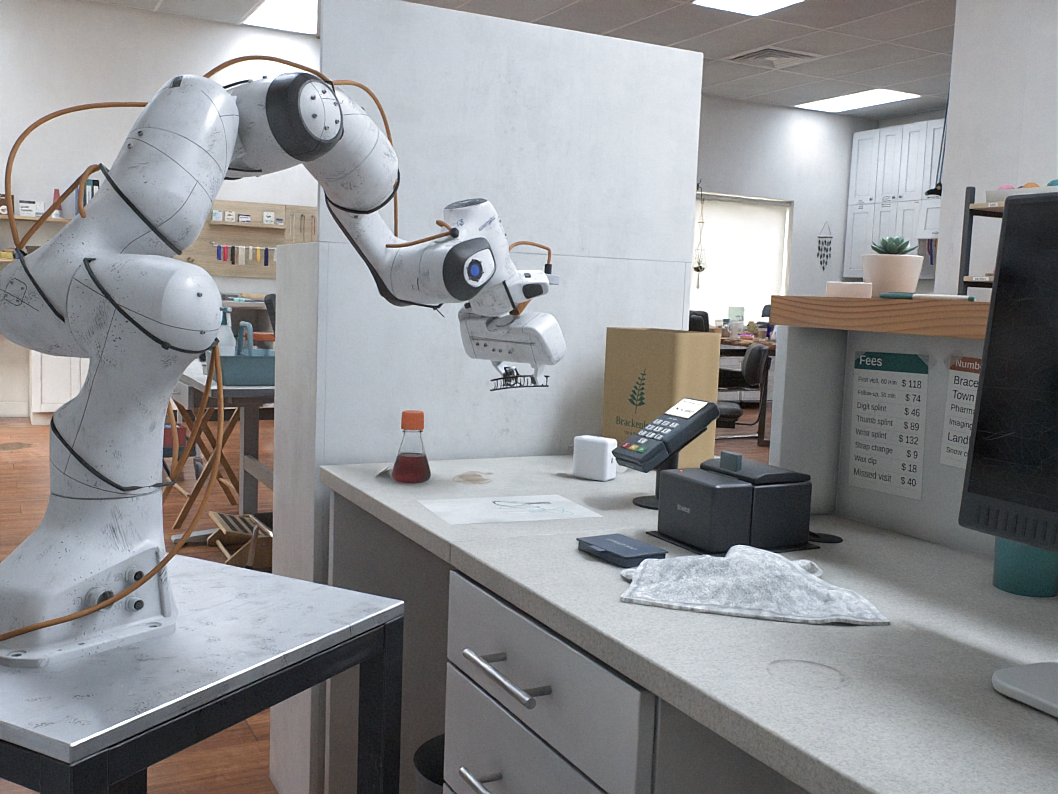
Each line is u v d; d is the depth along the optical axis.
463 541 1.356
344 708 1.921
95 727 0.846
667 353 1.934
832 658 0.963
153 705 0.894
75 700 0.898
